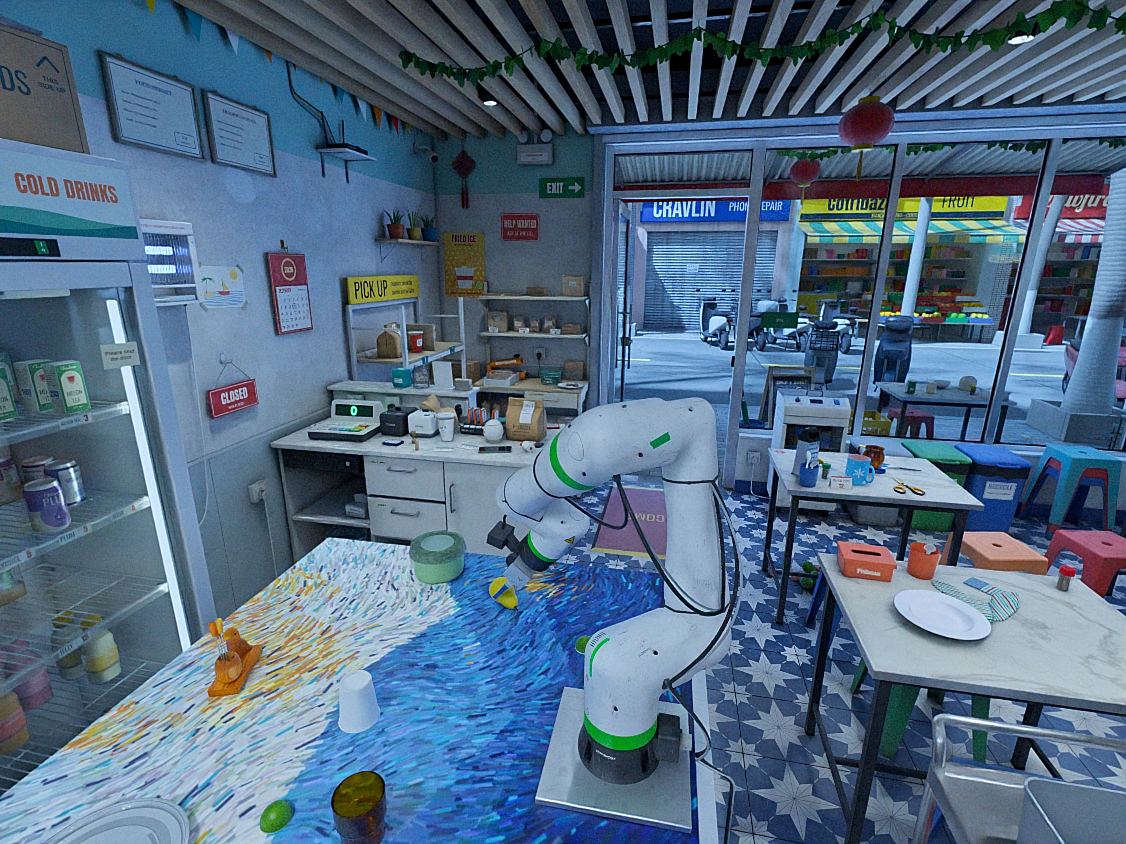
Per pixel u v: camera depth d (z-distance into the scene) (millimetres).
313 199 2818
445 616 1428
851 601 1659
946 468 3540
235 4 1945
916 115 3255
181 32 2037
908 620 1571
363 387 2974
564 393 3951
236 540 2444
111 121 1810
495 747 1041
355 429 2642
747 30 3048
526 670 1239
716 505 972
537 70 2587
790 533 2577
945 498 2400
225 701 1147
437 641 1333
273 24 2118
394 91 3011
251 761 1009
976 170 4798
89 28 1727
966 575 1802
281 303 2602
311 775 982
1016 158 4509
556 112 3847
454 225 4209
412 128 3782
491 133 3974
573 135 3864
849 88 3077
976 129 3380
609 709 927
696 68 2554
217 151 2217
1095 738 1039
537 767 1000
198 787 959
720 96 2975
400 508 2560
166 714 1113
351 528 2972
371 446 2553
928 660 1412
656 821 891
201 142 2135
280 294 2592
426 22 2091
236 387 2359
